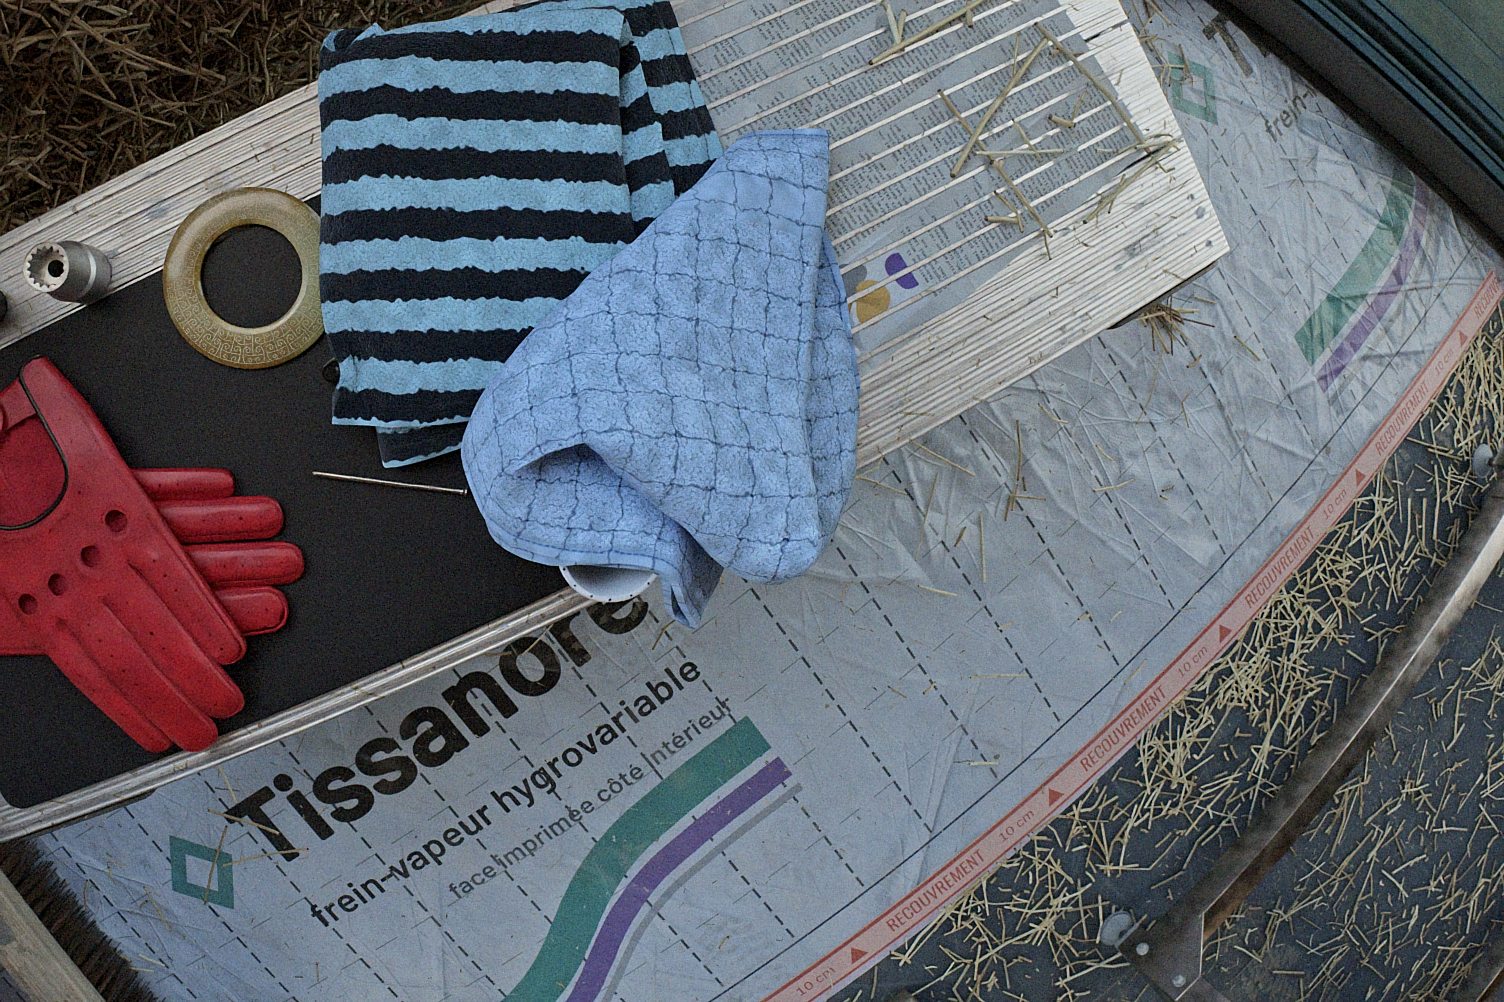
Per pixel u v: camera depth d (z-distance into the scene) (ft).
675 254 1.294
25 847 3.017
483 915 3.006
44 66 2.131
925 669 3.051
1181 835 2.991
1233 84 3.166
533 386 1.240
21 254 1.493
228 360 1.457
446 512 1.457
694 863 3.010
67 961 2.729
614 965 2.989
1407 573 3.044
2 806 1.441
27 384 1.426
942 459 3.077
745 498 1.192
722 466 1.185
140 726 1.398
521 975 2.991
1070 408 3.101
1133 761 3.027
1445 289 3.124
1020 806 3.013
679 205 1.332
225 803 3.031
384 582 1.451
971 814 3.020
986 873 2.989
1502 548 2.696
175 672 1.376
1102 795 3.020
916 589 3.068
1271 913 2.965
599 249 1.379
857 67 1.509
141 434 1.464
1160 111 1.507
